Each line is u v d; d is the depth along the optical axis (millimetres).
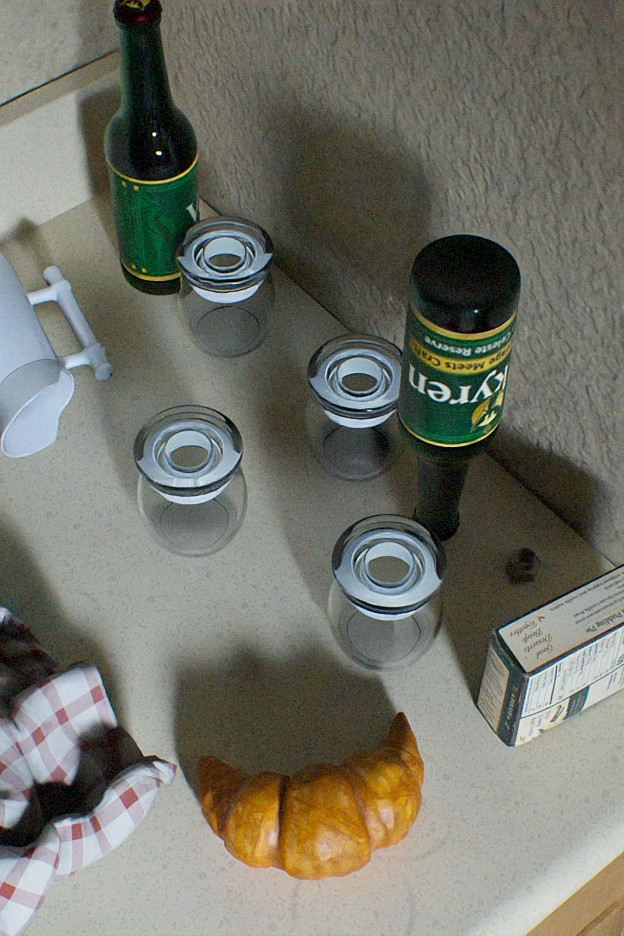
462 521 1027
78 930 858
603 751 927
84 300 1143
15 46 1094
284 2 982
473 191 925
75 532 1019
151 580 997
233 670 958
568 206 861
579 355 924
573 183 848
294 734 932
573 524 1026
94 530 1020
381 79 941
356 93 970
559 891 883
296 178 1083
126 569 1002
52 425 1066
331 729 934
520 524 1026
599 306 885
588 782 915
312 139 1039
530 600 991
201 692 948
